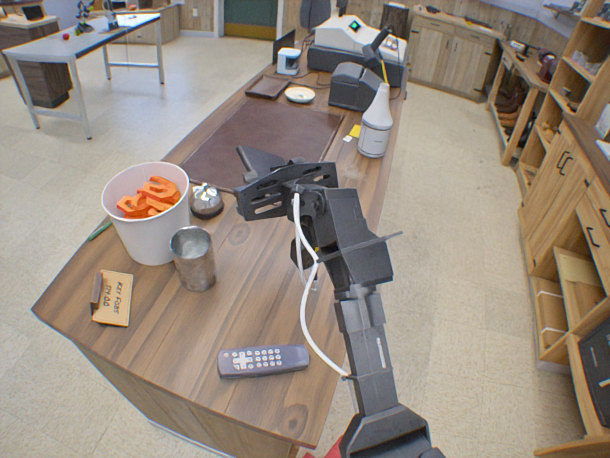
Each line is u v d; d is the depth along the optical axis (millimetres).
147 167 727
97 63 4052
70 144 2610
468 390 1436
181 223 688
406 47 1631
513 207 2446
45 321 590
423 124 3220
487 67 3478
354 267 371
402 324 1695
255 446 756
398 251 2044
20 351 1337
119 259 710
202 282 658
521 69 2546
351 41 1421
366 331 367
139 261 704
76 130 2775
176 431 1098
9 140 2640
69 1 4582
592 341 1130
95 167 2398
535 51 3221
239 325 633
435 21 3353
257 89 1329
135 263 708
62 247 1835
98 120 2905
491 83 4024
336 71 1223
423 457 313
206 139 1052
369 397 349
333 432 1294
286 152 1029
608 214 1174
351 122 1202
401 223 2215
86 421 1178
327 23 1484
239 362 559
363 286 370
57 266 1733
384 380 357
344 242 375
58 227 1942
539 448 1213
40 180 2253
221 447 1001
